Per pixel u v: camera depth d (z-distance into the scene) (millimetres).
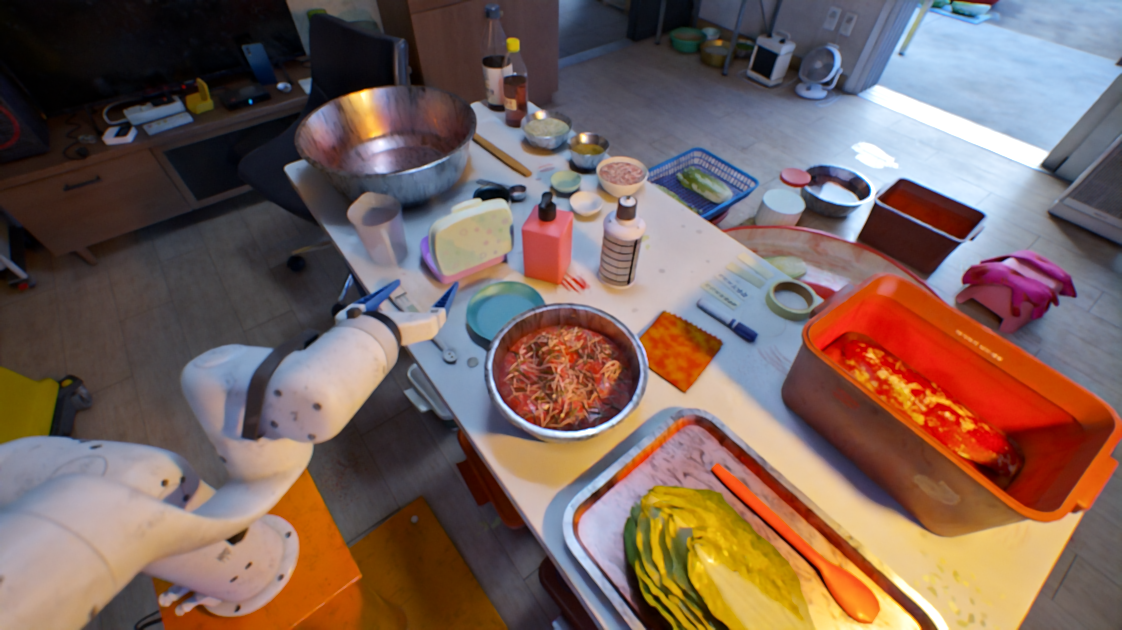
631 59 3384
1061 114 2943
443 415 1429
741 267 990
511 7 2387
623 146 2652
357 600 885
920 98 3057
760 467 697
